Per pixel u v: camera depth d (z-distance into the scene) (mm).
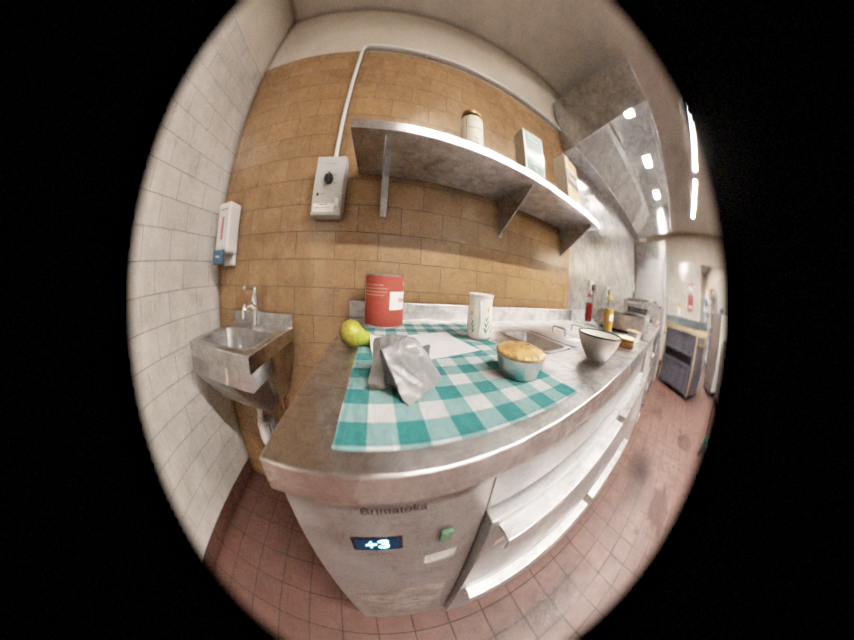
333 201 658
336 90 636
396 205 789
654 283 1379
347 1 438
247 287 534
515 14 498
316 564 378
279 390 584
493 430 207
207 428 343
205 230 401
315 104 617
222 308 573
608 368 333
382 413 230
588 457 272
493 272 945
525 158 628
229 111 317
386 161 649
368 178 744
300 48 501
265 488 601
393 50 683
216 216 470
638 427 875
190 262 317
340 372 320
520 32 632
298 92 571
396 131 483
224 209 464
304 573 303
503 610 243
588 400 234
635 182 1031
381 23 620
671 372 994
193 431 233
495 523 199
